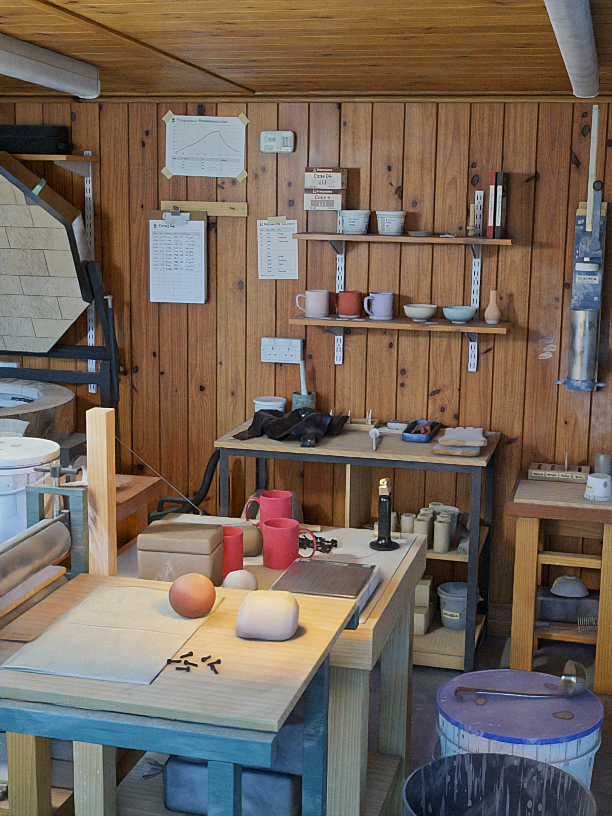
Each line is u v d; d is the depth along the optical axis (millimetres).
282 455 4007
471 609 3933
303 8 2717
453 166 4157
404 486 4402
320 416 4078
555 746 2632
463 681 2909
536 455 4261
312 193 4175
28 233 4209
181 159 4396
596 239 3717
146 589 2236
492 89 4007
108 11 2820
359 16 2793
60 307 4370
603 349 4138
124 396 4618
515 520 4320
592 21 2772
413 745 3534
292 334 4408
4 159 4098
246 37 3125
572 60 2755
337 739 2472
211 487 4594
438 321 4159
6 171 4076
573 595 4063
